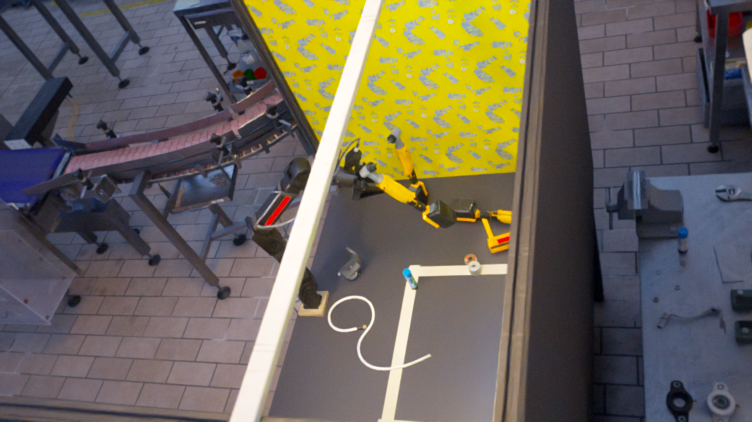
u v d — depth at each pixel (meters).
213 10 3.912
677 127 3.316
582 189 1.799
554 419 1.043
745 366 1.657
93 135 5.021
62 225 3.728
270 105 2.787
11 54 6.399
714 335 1.728
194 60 5.227
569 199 1.443
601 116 3.520
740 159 3.086
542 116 1.082
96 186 3.021
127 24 5.378
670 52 3.646
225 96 4.776
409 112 2.289
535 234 0.946
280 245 2.040
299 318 2.323
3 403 1.075
